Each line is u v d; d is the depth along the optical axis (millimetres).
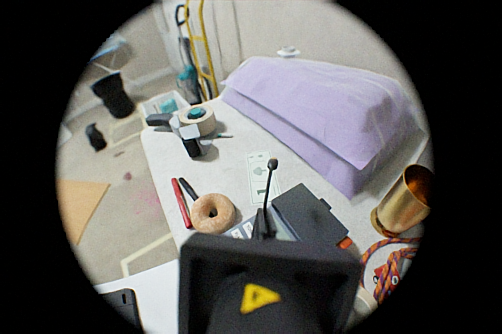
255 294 69
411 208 194
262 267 83
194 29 1512
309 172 375
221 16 1057
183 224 324
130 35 2493
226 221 290
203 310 98
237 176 388
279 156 416
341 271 80
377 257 246
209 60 1060
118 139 1894
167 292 217
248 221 272
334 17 508
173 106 1279
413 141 404
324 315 93
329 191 338
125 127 2057
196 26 1444
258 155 424
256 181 372
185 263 86
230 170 402
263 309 60
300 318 58
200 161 433
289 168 388
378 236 267
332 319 85
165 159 452
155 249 1018
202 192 369
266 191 181
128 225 1143
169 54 2986
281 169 388
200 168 417
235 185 372
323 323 93
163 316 196
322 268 80
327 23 546
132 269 941
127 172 1502
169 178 406
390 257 213
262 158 416
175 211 344
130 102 2211
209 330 62
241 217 322
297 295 73
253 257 83
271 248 90
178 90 2606
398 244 251
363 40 476
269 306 61
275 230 116
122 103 2090
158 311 200
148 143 510
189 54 1507
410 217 202
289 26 692
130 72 2897
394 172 348
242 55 1107
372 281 224
